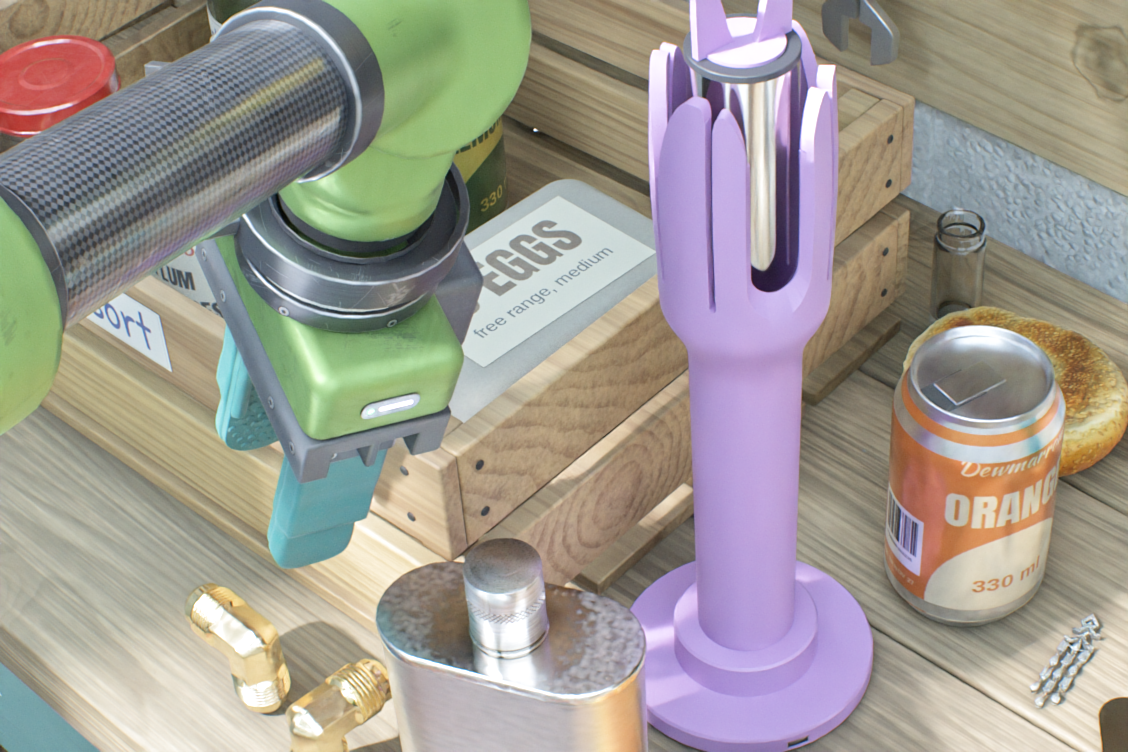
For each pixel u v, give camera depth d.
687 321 0.727
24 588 0.922
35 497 0.964
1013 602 0.863
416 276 0.634
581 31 1.045
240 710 0.866
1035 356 0.830
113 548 0.938
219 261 0.695
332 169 0.551
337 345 0.647
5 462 0.982
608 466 0.864
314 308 0.642
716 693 0.846
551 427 0.820
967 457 0.807
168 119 0.488
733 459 0.773
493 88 0.593
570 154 1.133
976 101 1.037
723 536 0.801
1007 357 0.830
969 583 0.850
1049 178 1.054
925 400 0.811
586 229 0.958
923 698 0.851
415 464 0.786
